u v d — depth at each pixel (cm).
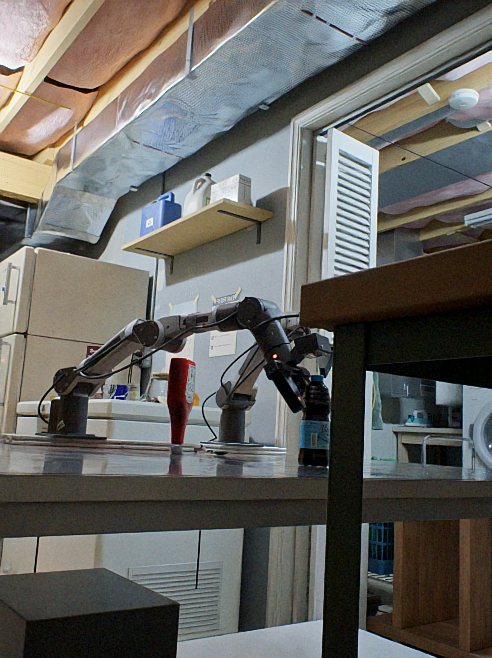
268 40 235.0
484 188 420.9
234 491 74.4
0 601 96.2
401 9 213.1
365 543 256.3
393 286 49.2
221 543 243.8
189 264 337.1
